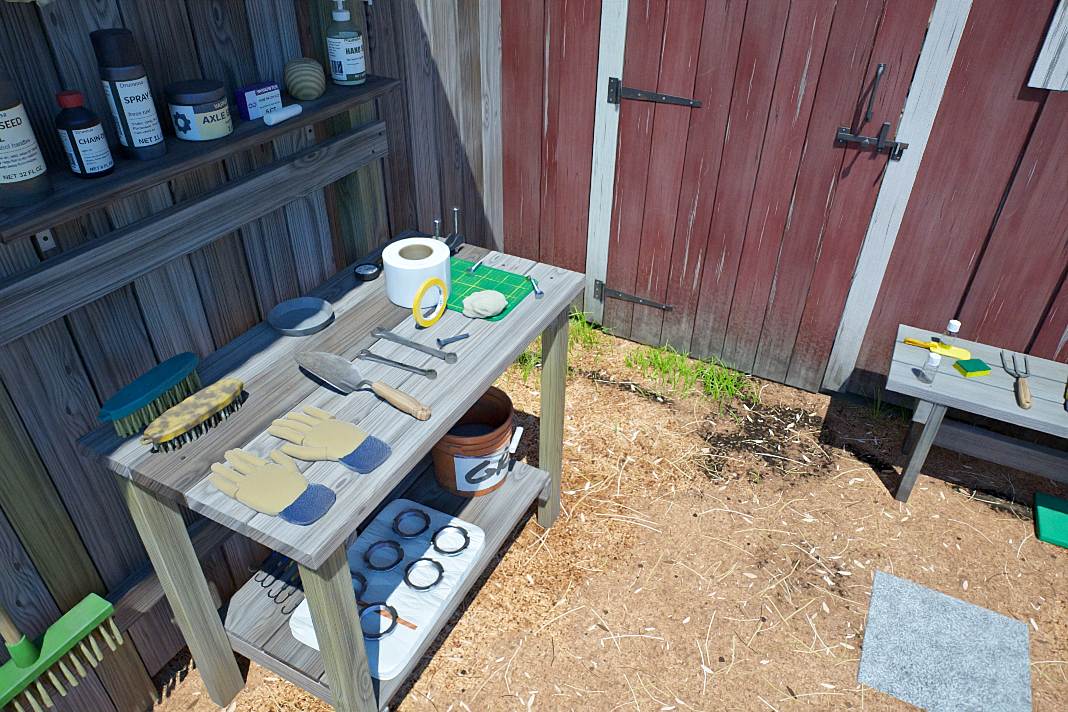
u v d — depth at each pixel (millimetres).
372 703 1502
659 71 2507
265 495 1178
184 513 1724
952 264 2405
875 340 2657
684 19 2385
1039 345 2391
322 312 1672
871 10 2137
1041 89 2062
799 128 2392
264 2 1527
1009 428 2576
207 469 1257
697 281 2848
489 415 2152
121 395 1312
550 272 1854
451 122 2572
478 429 2156
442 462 2008
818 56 2261
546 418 2042
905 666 1916
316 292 1753
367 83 1681
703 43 2396
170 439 1271
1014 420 2088
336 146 1783
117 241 1338
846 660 1930
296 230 1795
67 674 1377
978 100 2144
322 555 1135
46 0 1058
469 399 1447
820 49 2248
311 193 1806
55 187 1158
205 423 1332
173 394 1393
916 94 2191
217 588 1899
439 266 1662
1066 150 2107
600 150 2756
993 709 1824
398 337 1583
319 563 1133
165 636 1779
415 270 1637
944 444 2393
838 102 2300
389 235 2447
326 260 1925
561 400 2040
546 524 2280
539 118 2828
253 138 1377
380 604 1708
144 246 1390
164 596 1740
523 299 1742
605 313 3129
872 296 2561
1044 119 2079
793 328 2762
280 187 1657
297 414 1349
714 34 2367
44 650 1342
